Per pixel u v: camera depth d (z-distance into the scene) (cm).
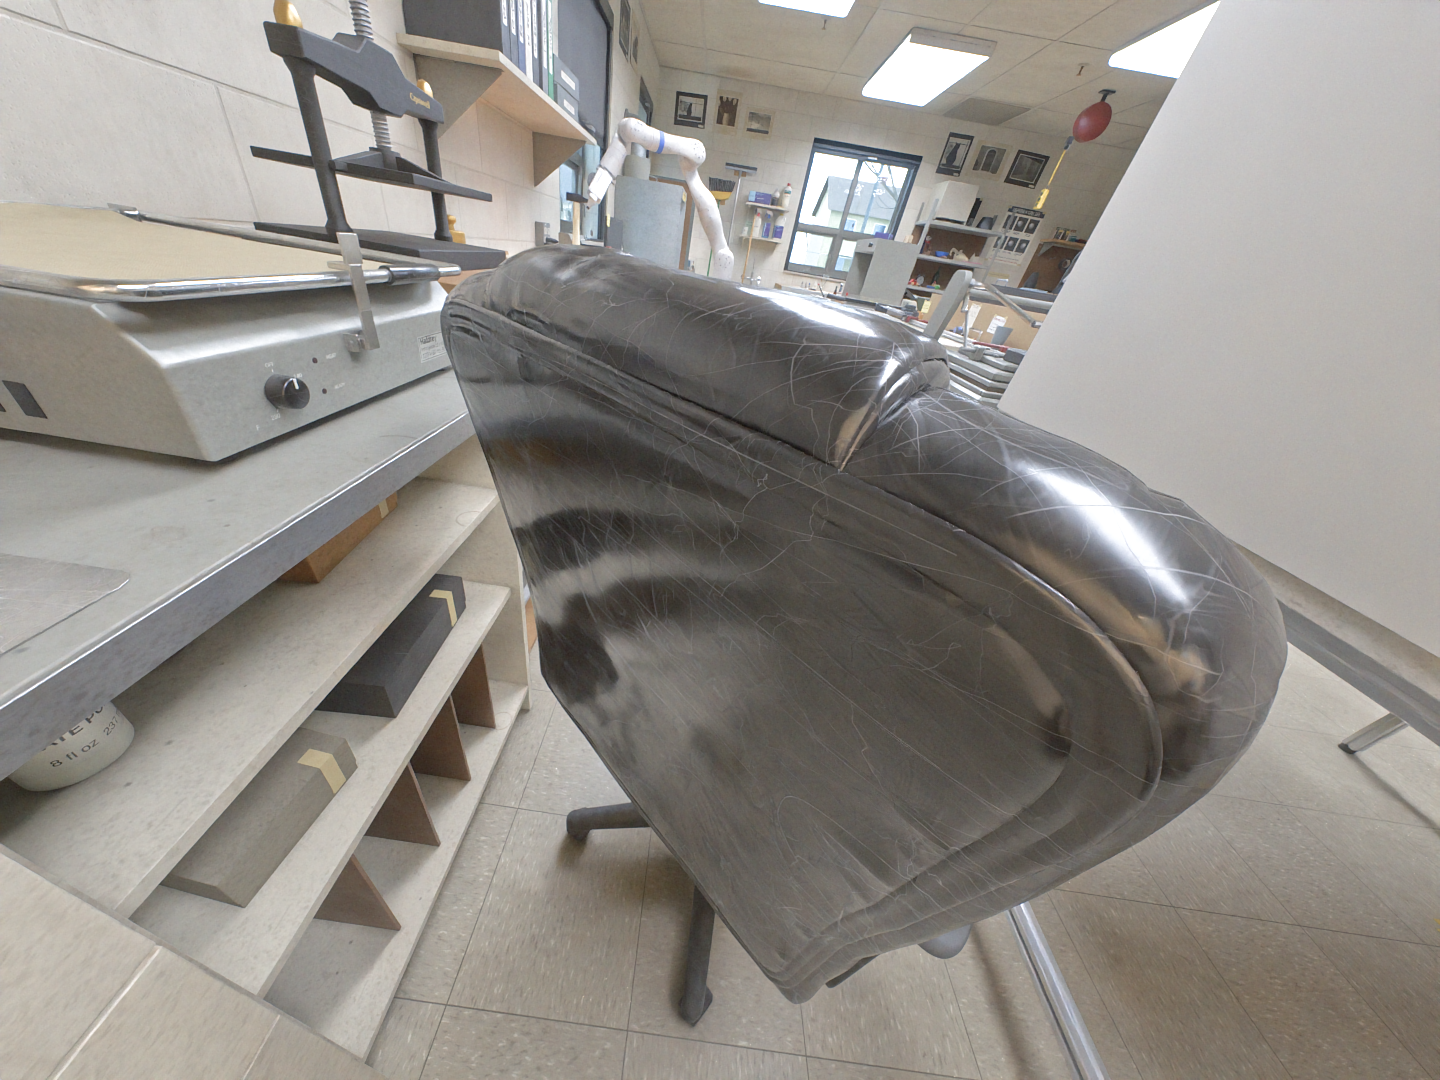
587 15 244.4
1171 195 68.8
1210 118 64.9
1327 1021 86.5
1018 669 11.7
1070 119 405.1
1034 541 11.0
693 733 36.3
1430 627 38.8
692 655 27.6
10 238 36.1
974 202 474.2
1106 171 461.5
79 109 60.4
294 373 37.8
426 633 71.8
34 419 31.4
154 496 30.4
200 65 72.9
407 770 65.7
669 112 461.8
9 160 55.3
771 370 14.5
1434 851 120.8
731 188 488.1
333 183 66.5
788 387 14.2
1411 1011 89.8
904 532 12.6
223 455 33.1
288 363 37.1
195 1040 30.0
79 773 33.9
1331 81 51.9
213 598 26.0
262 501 31.6
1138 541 10.4
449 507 73.1
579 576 39.1
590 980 76.6
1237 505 53.8
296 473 35.3
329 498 33.7
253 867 46.6
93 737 34.0
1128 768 10.9
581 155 315.6
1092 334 78.8
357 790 57.6
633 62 340.3
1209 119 65.0
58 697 19.9
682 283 18.4
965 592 11.9
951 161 466.2
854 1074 72.0
